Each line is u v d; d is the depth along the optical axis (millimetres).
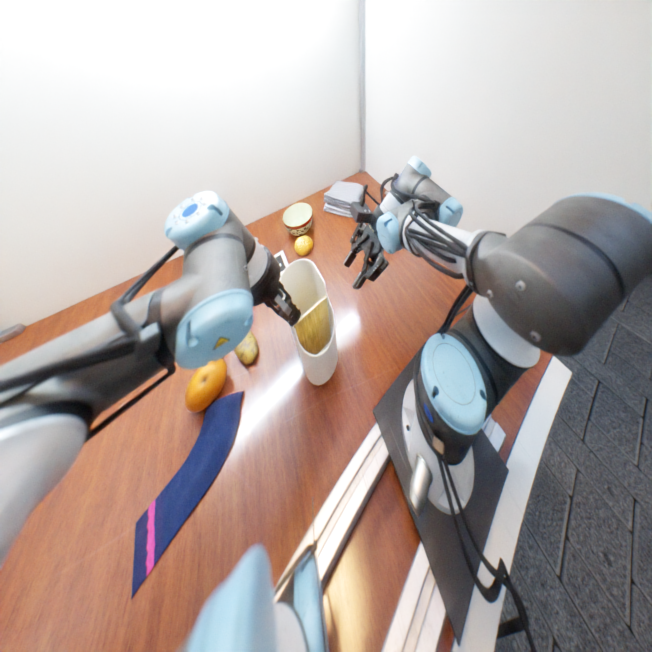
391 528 411
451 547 374
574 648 866
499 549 409
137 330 198
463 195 723
